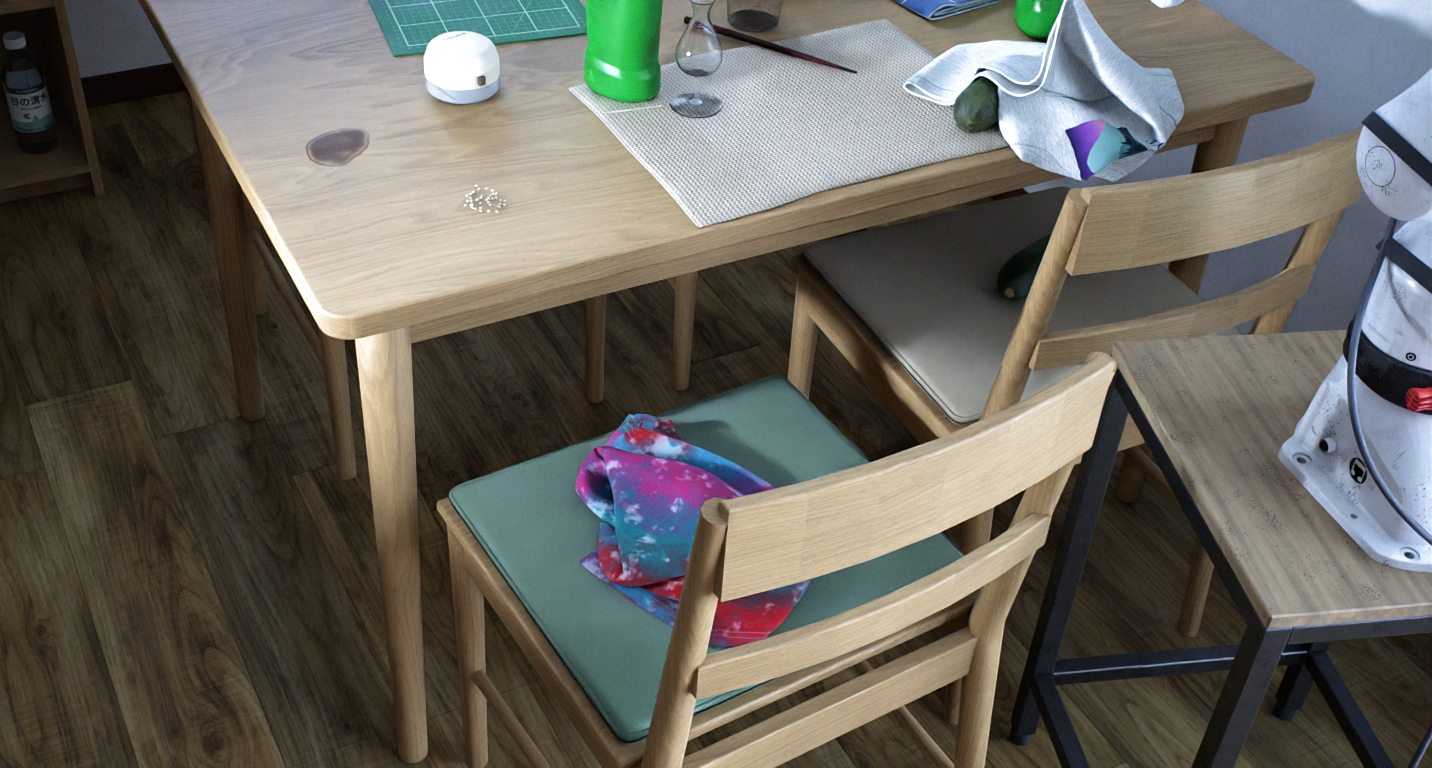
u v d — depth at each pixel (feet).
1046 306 5.252
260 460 7.521
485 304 4.861
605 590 5.030
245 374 7.527
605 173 5.344
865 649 5.021
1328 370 5.215
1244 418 4.995
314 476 7.458
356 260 4.871
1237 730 4.645
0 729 6.239
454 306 4.809
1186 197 5.055
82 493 7.279
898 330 6.209
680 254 5.122
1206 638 6.995
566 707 4.999
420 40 5.980
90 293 8.446
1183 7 6.617
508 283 4.856
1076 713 6.623
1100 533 7.474
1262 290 5.685
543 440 7.750
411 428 5.234
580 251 4.980
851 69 5.961
